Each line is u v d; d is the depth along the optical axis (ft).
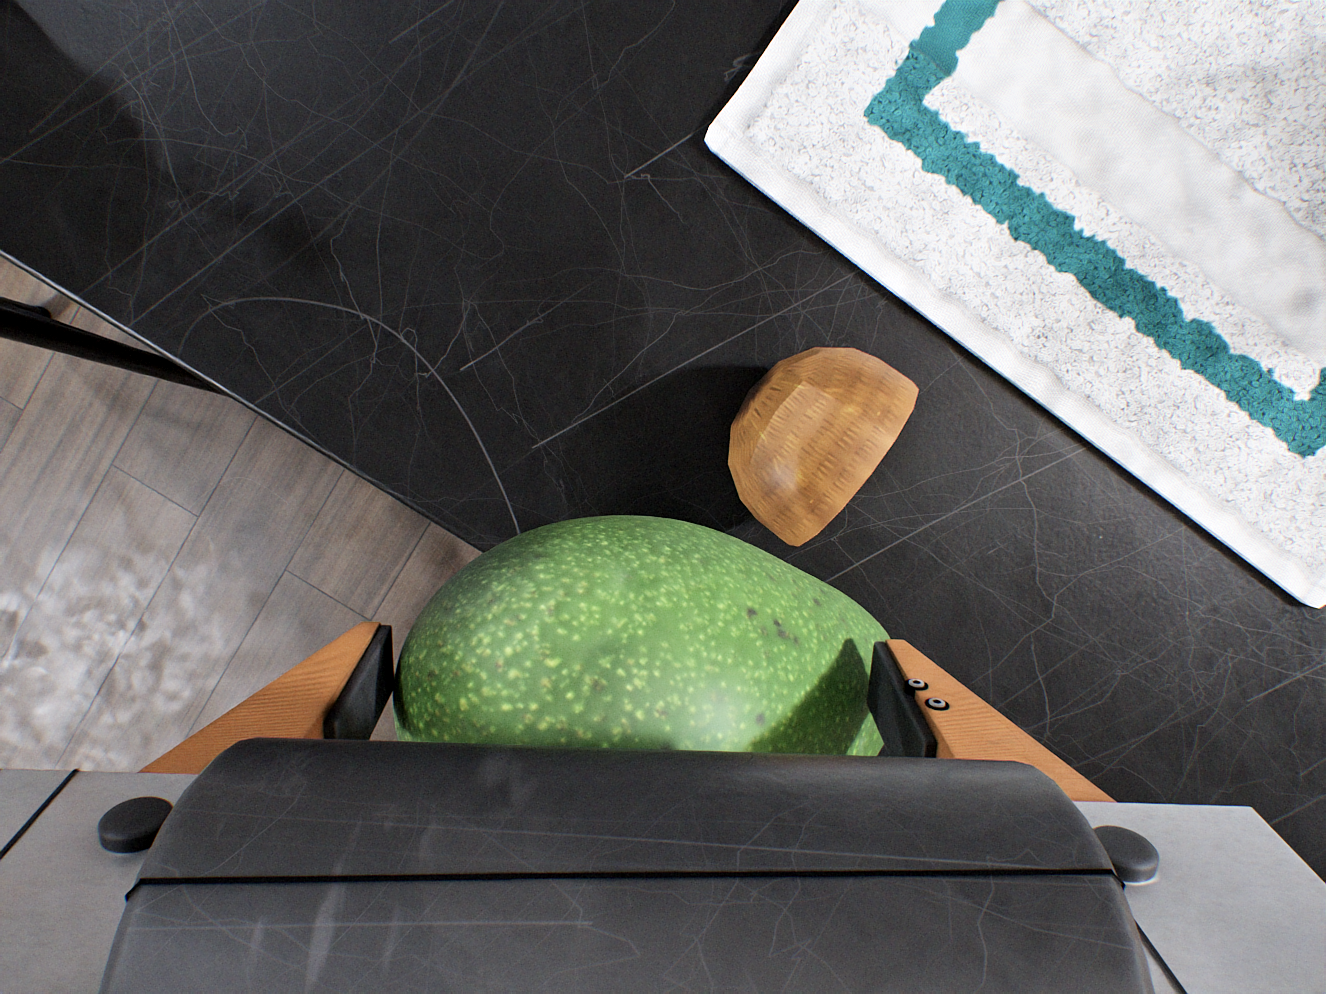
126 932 0.190
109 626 4.083
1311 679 0.995
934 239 0.931
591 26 0.920
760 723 0.496
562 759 0.238
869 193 0.926
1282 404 0.949
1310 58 0.910
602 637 0.477
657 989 0.188
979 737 0.451
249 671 4.105
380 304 0.951
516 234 0.943
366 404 0.963
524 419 0.964
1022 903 0.201
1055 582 0.983
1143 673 0.995
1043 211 0.928
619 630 0.481
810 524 0.816
